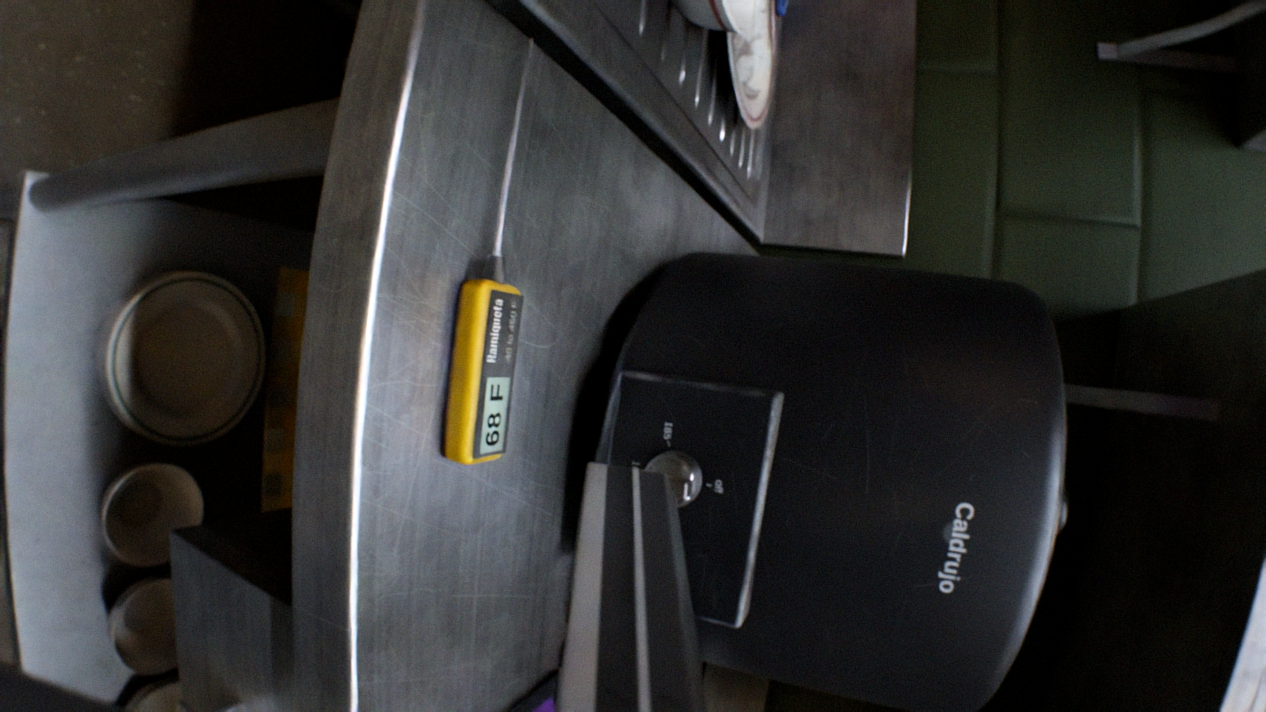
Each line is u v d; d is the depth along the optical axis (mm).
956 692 284
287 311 835
